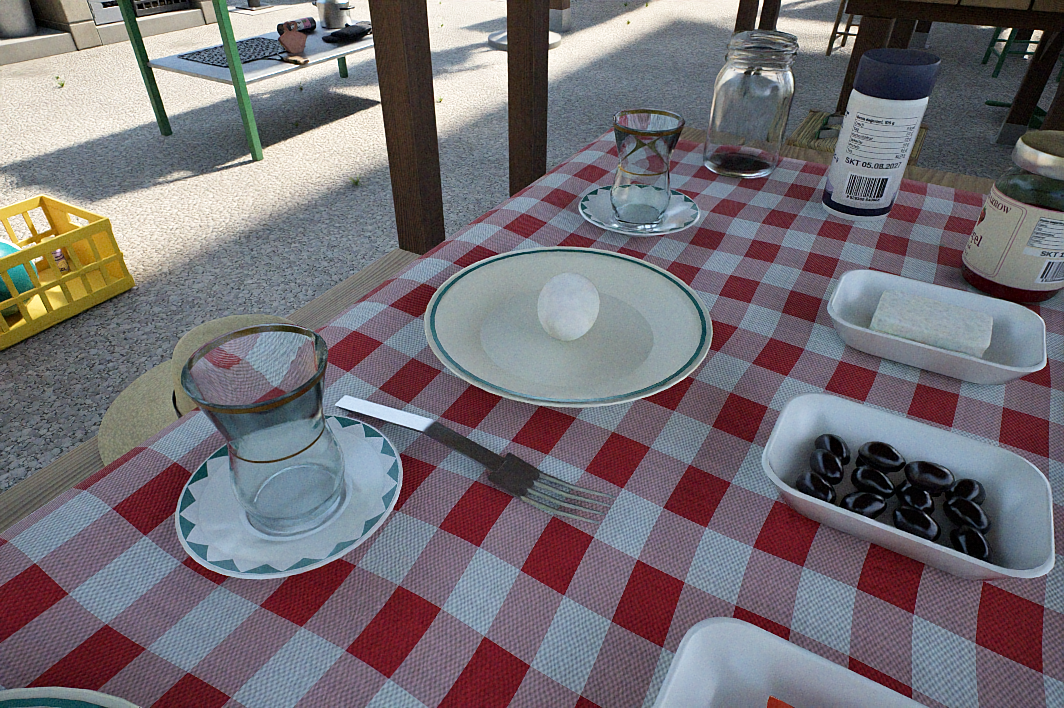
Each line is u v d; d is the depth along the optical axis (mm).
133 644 301
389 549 343
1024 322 474
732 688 280
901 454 385
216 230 2281
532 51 1905
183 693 285
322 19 3381
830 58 4197
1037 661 300
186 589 323
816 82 3772
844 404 395
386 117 1578
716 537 351
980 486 356
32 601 309
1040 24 1823
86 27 4166
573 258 547
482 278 523
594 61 4122
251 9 5200
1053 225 489
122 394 904
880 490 357
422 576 330
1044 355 432
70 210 1918
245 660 296
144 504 353
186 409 813
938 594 326
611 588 326
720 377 457
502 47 4323
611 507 366
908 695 287
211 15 4816
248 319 870
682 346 454
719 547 346
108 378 1647
